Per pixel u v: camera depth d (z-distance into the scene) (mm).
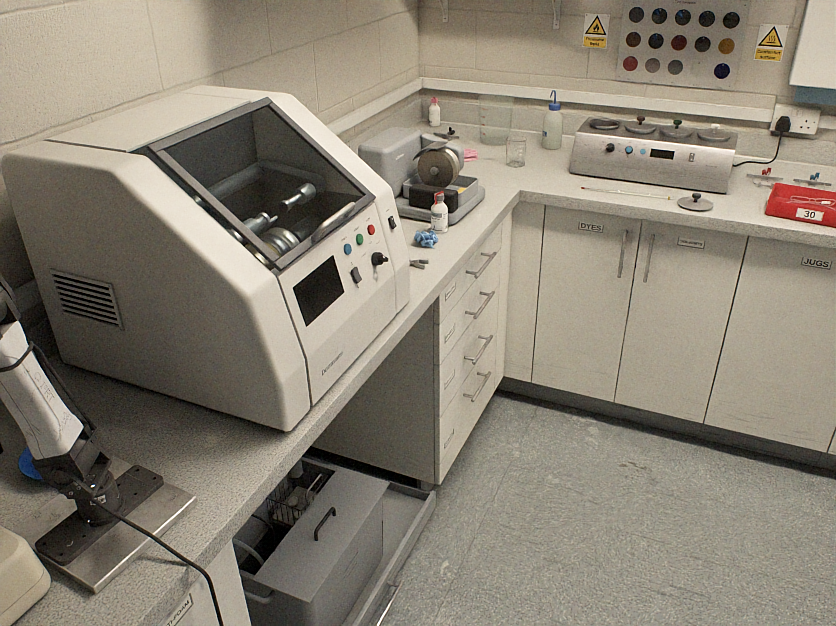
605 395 2594
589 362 2555
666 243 2227
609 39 2586
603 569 2102
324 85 2308
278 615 1740
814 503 2309
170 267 1179
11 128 1330
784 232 2034
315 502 1889
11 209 1364
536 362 2650
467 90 2876
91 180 1158
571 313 2489
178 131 1326
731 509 2295
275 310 1203
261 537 1964
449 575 2093
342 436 2323
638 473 2447
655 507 2310
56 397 998
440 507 2327
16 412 965
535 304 2532
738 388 2362
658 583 2055
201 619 1145
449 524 2263
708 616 1956
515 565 2121
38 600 972
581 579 2073
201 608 1139
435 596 2031
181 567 1031
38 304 1465
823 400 2258
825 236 1993
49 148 1236
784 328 2199
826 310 2119
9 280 1391
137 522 1085
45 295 1368
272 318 1196
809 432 2331
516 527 2248
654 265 2278
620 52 2585
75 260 1277
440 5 2734
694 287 2258
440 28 2825
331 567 1705
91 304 1312
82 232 1231
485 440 2607
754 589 2028
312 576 1683
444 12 2769
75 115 1456
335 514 1845
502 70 2804
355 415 2249
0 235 1353
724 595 2013
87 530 1058
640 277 2318
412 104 2913
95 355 1395
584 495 2362
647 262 2237
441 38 2843
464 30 2789
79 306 1331
